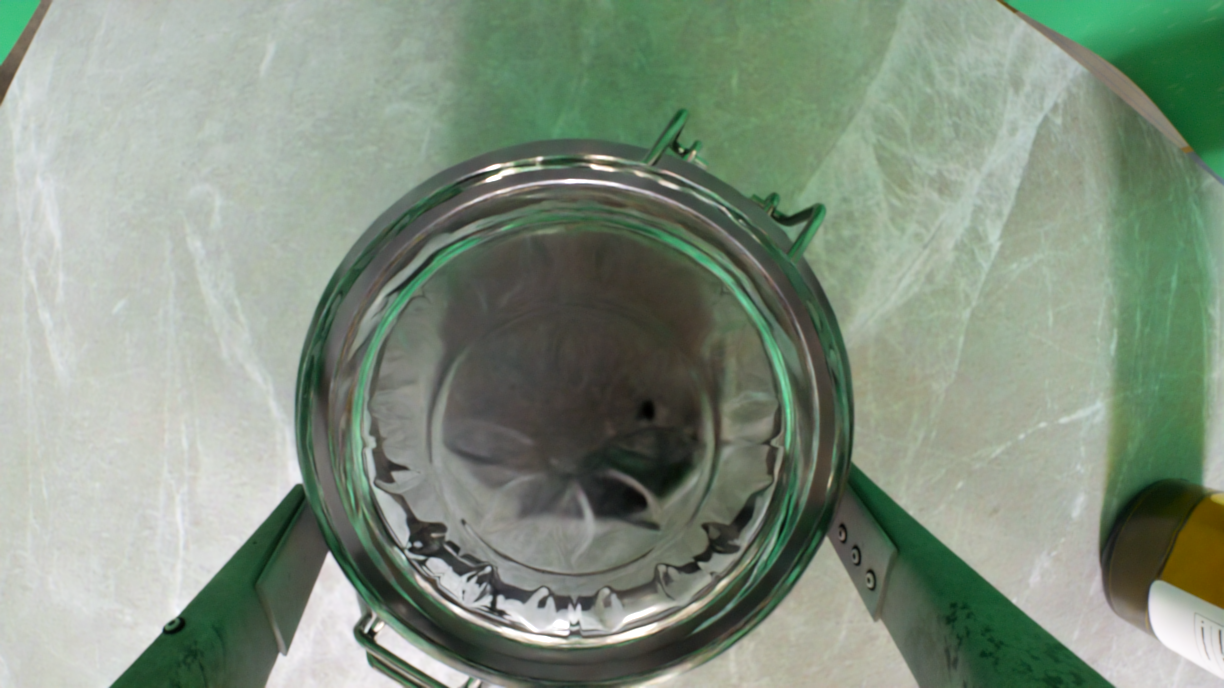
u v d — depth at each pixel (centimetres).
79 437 19.7
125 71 19.4
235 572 8.8
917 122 20.2
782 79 20.0
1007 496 20.6
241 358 19.8
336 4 19.6
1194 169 20.5
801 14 20.0
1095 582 20.9
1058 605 20.8
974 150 20.2
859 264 20.2
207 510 19.9
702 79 20.0
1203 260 20.6
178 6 19.4
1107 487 20.8
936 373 20.4
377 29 19.6
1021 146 20.3
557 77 19.8
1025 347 20.5
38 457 19.7
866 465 20.4
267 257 19.8
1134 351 20.6
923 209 20.3
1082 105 20.3
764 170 20.1
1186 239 20.6
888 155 20.2
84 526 19.8
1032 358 20.5
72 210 19.5
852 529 10.7
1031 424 20.6
